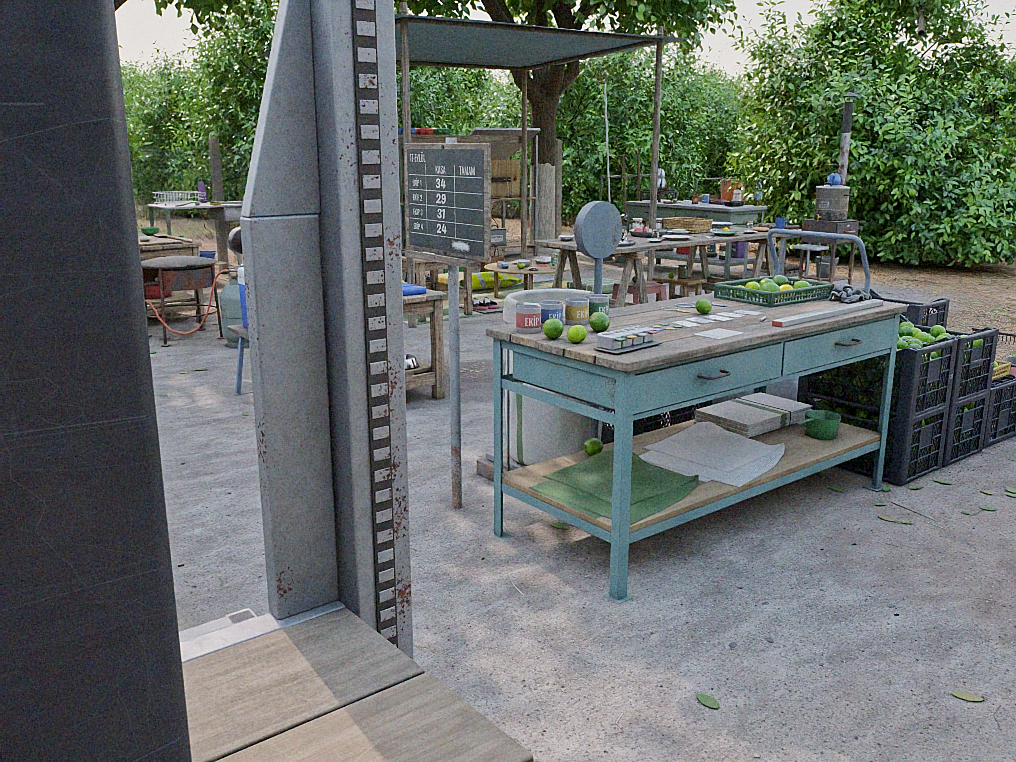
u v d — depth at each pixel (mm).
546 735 2208
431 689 857
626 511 2793
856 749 2160
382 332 950
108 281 241
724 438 3598
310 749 773
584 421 3674
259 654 918
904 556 3166
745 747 2163
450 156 3199
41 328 233
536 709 2309
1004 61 11193
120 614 261
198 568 3074
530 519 3474
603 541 3283
